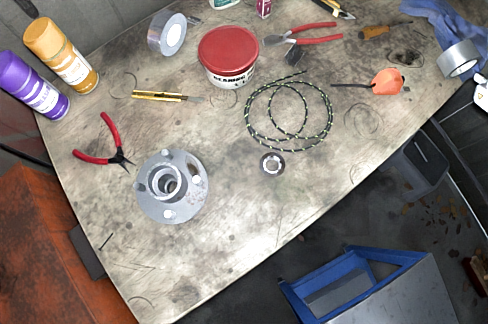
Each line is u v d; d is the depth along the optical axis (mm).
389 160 1304
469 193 1257
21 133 597
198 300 440
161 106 524
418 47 568
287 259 1312
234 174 492
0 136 544
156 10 589
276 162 497
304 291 1069
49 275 469
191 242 464
